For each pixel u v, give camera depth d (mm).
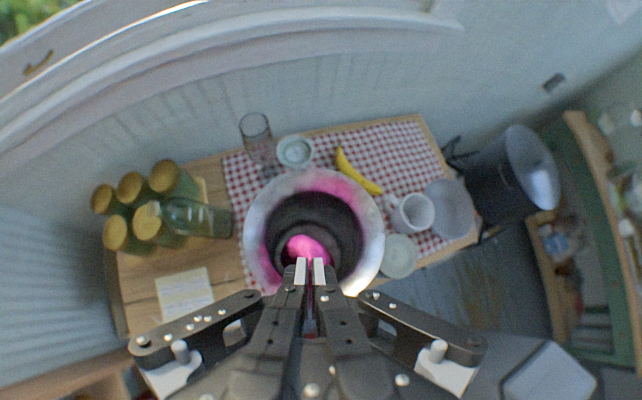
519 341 759
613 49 445
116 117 333
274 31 287
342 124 684
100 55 208
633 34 344
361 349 58
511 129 614
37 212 398
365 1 308
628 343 491
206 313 75
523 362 600
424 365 62
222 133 536
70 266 534
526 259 1415
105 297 686
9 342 210
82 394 321
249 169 565
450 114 806
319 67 440
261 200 242
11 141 172
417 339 72
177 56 259
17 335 238
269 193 247
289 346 58
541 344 629
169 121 421
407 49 425
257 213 240
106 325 627
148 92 313
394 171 614
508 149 580
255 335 61
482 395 668
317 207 417
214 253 493
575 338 1187
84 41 193
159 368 51
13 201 300
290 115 567
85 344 473
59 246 500
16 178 261
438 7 318
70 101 207
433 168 634
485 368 714
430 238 567
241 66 357
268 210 249
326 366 58
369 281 226
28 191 316
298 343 67
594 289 1066
